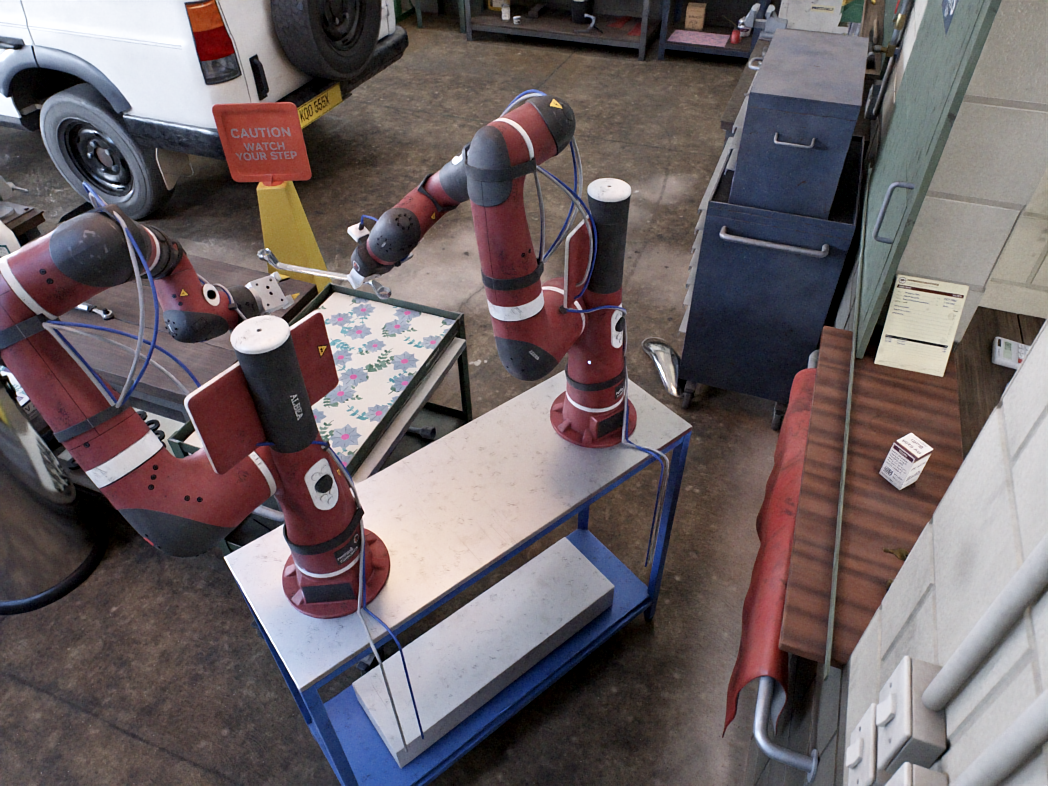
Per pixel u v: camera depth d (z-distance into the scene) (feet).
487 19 21.664
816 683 4.404
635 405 5.890
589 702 6.989
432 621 7.634
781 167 7.560
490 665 6.420
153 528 3.603
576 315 4.895
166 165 12.808
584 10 20.967
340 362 6.462
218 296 4.839
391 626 4.454
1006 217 4.921
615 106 17.970
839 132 7.140
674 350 10.640
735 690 4.872
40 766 6.590
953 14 4.980
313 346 3.843
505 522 5.031
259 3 11.470
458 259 12.838
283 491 4.084
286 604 4.571
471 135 16.748
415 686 6.283
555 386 6.066
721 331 8.996
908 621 2.946
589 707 6.953
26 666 7.297
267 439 3.826
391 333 6.767
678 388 10.174
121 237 3.382
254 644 7.456
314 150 16.208
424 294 12.051
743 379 9.337
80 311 7.030
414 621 4.593
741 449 9.420
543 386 6.067
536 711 6.928
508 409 5.865
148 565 8.171
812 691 4.449
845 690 3.654
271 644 5.510
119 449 3.497
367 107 18.031
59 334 3.364
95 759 6.632
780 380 9.137
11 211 8.125
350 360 6.482
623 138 16.568
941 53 5.082
